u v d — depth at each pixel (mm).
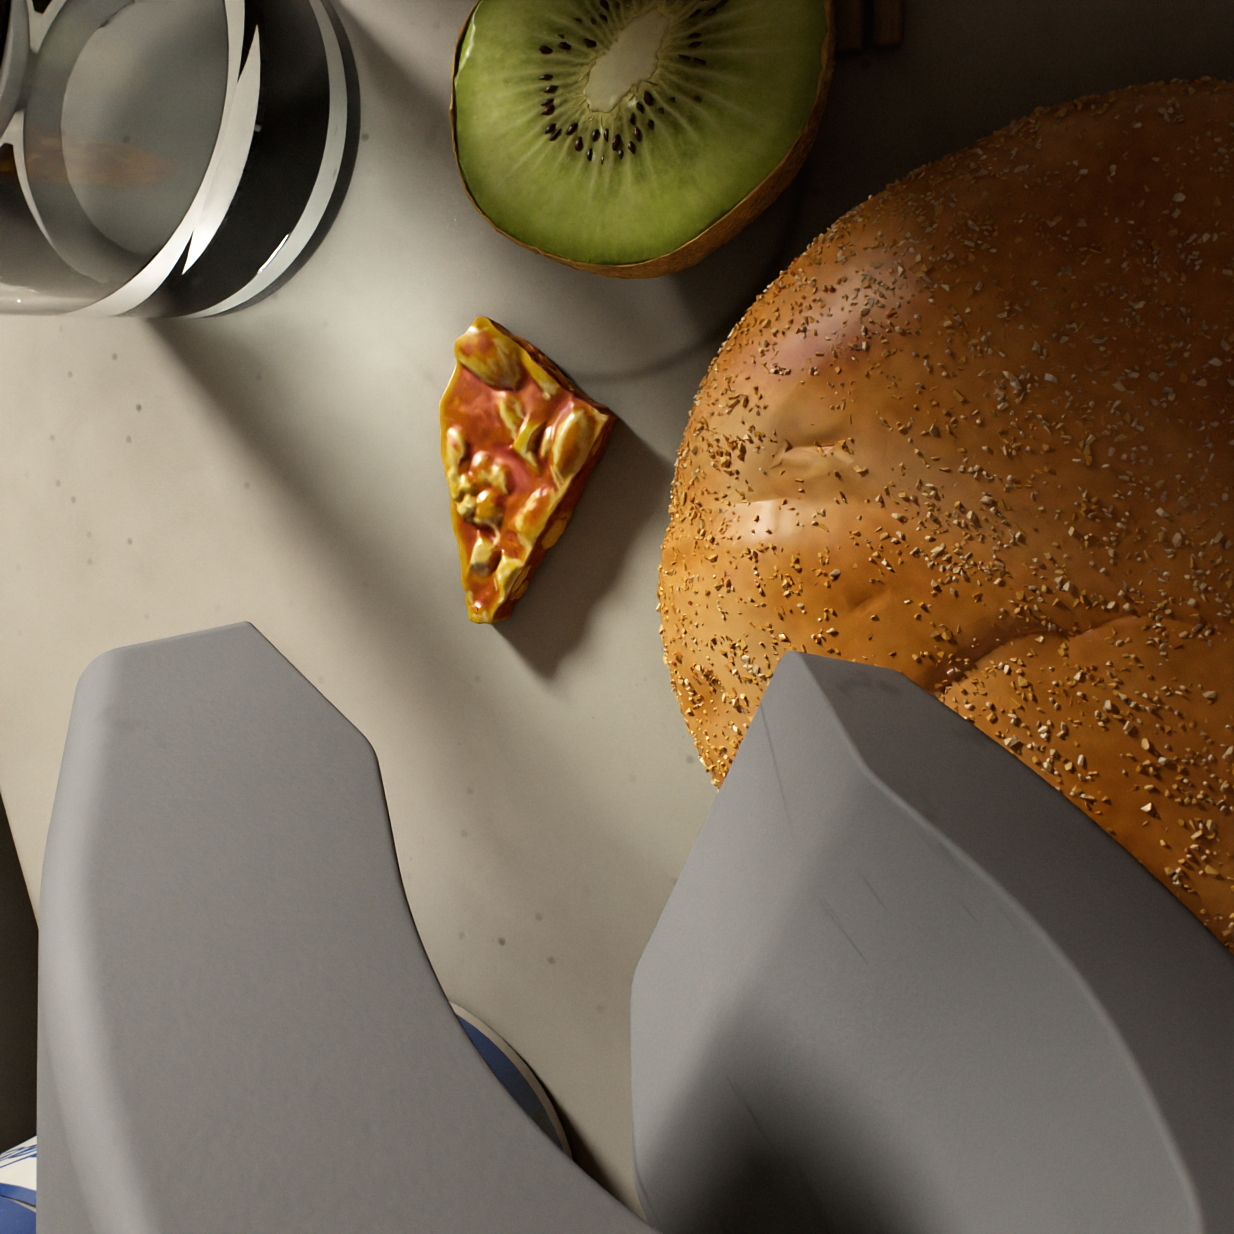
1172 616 131
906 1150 108
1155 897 101
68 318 268
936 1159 104
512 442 213
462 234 222
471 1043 78
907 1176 108
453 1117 73
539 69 176
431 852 237
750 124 164
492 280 220
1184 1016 89
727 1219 135
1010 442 136
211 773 100
